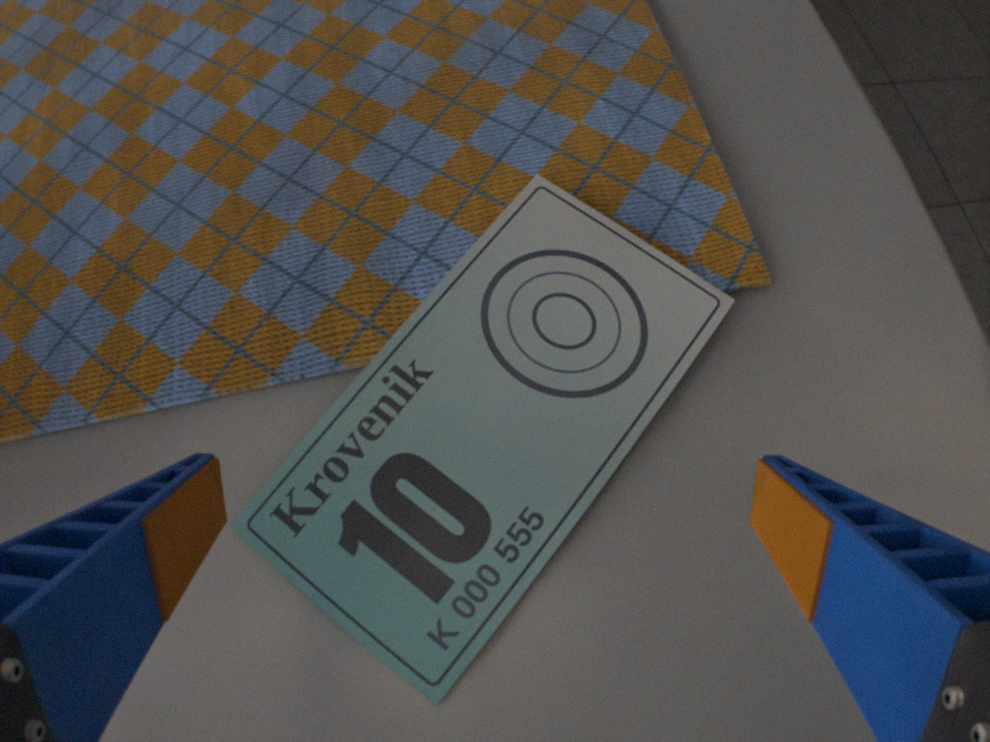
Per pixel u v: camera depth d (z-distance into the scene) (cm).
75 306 19.8
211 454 13.2
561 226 19.9
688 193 20.5
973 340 18.8
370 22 23.8
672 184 20.7
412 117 22.0
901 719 8.0
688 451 17.9
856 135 21.7
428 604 16.4
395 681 15.9
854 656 9.5
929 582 8.2
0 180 21.9
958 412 18.0
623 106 21.9
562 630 16.3
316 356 18.9
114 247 20.5
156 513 10.5
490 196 20.7
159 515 10.6
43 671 7.3
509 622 16.4
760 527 13.2
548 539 16.9
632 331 18.7
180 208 21.0
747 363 18.7
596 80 22.4
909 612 8.1
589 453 17.6
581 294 19.1
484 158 21.2
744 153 21.4
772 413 18.2
